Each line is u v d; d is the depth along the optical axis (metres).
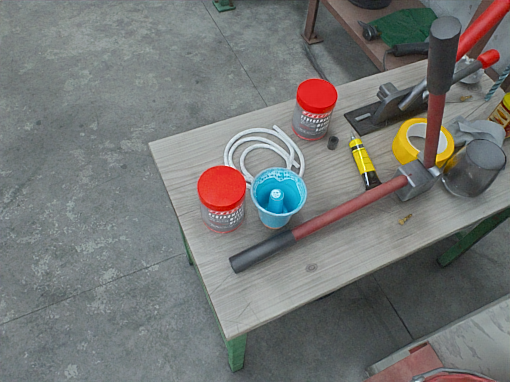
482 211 0.718
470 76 0.869
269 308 0.596
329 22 1.892
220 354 1.070
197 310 1.127
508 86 1.343
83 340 1.063
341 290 1.190
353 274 0.635
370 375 1.041
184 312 1.122
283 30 1.833
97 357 1.043
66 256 1.183
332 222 0.646
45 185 1.306
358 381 1.059
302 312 1.146
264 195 0.656
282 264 0.635
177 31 1.773
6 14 1.748
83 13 1.791
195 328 1.101
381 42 1.455
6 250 1.179
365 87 0.869
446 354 0.679
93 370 1.026
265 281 0.618
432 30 0.372
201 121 1.503
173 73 1.630
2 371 1.010
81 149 1.394
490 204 0.727
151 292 1.145
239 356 0.860
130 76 1.602
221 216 0.603
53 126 1.438
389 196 0.720
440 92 0.448
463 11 1.479
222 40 1.764
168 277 1.172
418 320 1.159
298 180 0.620
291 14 1.903
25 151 1.372
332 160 0.755
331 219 0.640
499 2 0.647
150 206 1.294
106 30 1.741
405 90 0.764
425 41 1.416
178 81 1.607
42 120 1.449
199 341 1.083
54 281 1.141
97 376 1.020
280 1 1.953
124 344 1.065
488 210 0.720
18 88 1.523
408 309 1.174
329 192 0.715
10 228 1.217
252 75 1.658
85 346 1.055
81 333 1.072
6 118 1.442
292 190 0.640
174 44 1.725
